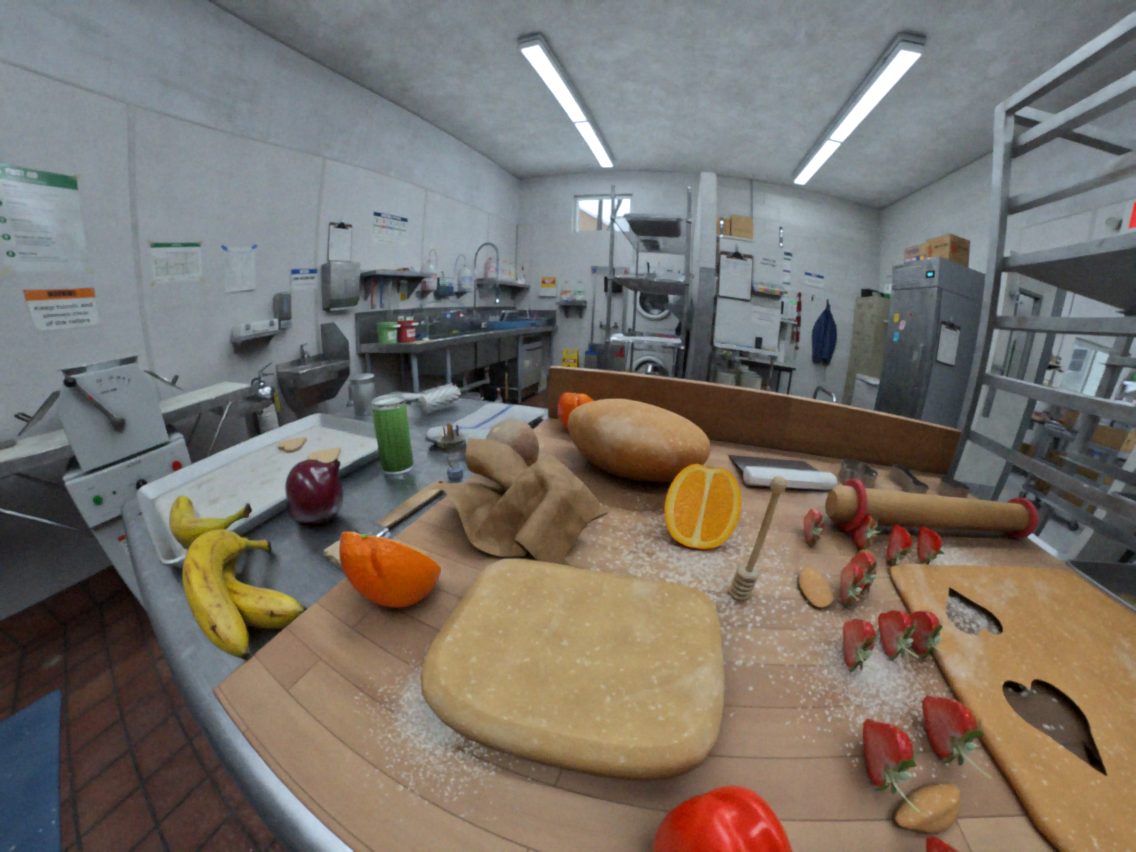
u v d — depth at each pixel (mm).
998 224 268
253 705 105
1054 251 185
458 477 475
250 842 255
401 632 197
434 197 2741
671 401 591
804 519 319
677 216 1608
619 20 1078
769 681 160
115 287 613
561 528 283
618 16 1045
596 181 3888
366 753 107
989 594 153
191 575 135
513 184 4042
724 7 843
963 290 1294
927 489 343
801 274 3476
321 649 163
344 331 2208
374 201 2094
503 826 85
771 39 974
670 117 2225
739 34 1012
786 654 178
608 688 144
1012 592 143
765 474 413
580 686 146
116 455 512
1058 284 233
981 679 94
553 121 2484
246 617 164
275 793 77
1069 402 189
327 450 503
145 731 334
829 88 1198
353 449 535
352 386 710
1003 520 214
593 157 3357
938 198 1628
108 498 479
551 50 1398
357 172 1819
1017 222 913
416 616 213
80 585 512
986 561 200
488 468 331
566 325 4705
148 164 565
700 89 1692
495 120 2405
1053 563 158
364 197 1985
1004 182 233
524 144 3002
